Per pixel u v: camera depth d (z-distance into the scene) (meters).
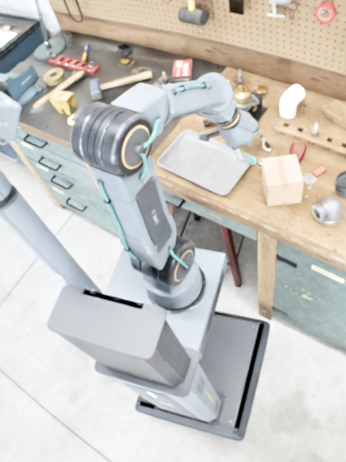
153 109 0.640
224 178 1.306
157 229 0.800
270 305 1.779
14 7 2.100
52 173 2.036
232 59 1.551
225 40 1.461
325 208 1.119
